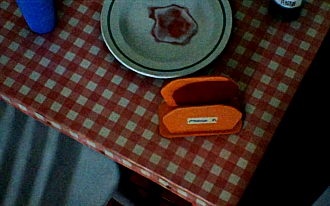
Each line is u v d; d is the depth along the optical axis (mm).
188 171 1074
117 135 1102
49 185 1400
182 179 1069
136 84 1142
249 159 1083
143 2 1209
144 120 1113
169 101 1101
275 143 1901
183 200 1830
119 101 1128
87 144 1122
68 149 1435
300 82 1144
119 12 1187
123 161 1097
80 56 1166
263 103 1126
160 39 1175
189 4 1206
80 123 1111
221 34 1163
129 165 1097
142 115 1117
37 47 1174
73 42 1178
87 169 1415
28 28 1191
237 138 1099
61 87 1140
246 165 1078
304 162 1877
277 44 1175
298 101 1958
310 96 1965
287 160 1879
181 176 1071
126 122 1112
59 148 1436
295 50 1169
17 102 1133
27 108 1129
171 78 1147
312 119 1933
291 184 1849
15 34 1185
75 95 1133
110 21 1176
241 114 1048
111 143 1096
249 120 1112
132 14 1198
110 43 1155
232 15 1201
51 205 1382
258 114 1117
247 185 1066
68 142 1442
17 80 1146
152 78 1147
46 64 1159
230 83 1058
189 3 1207
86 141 1112
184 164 1079
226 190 1060
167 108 1114
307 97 1963
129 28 1185
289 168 1869
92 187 1398
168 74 1129
